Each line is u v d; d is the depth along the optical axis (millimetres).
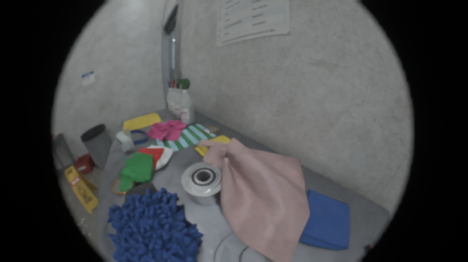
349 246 71
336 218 146
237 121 590
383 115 120
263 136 489
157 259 75
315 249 106
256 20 309
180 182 278
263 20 291
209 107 764
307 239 129
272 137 454
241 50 424
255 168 225
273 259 95
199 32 598
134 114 1703
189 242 116
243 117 548
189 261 86
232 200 199
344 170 246
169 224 136
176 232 132
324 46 198
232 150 265
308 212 174
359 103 177
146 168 280
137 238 94
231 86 544
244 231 153
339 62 186
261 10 272
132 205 145
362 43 104
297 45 258
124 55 1128
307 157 353
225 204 194
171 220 144
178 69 1001
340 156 254
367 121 167
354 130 206
